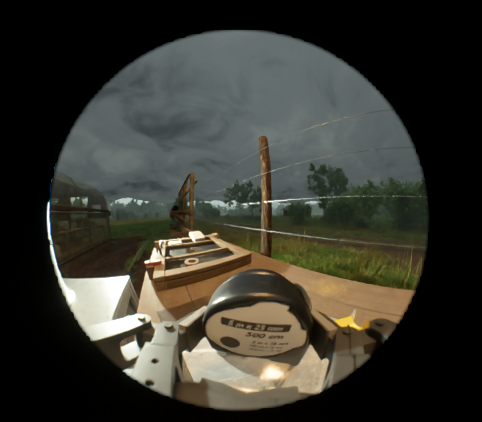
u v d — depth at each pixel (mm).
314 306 177
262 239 856
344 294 173
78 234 1531
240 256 441
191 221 1913
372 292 119
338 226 5553
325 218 7058
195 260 401
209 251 508
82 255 719
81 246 811
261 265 454
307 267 1622
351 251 1829
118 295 122
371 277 726
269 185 819
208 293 266
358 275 863
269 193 822
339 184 8653
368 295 120
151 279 273
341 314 119
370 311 76
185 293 251
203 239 771
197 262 376
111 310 75
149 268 273
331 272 1304
